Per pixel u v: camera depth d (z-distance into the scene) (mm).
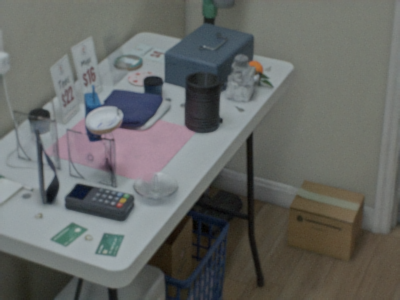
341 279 3323
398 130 3396
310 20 3392
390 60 3292
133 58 2998
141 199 2289
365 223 3590
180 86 2843
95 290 2665
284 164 3674
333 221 3380
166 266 2961
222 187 3836
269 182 3730
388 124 3388
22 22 2576
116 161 2444
